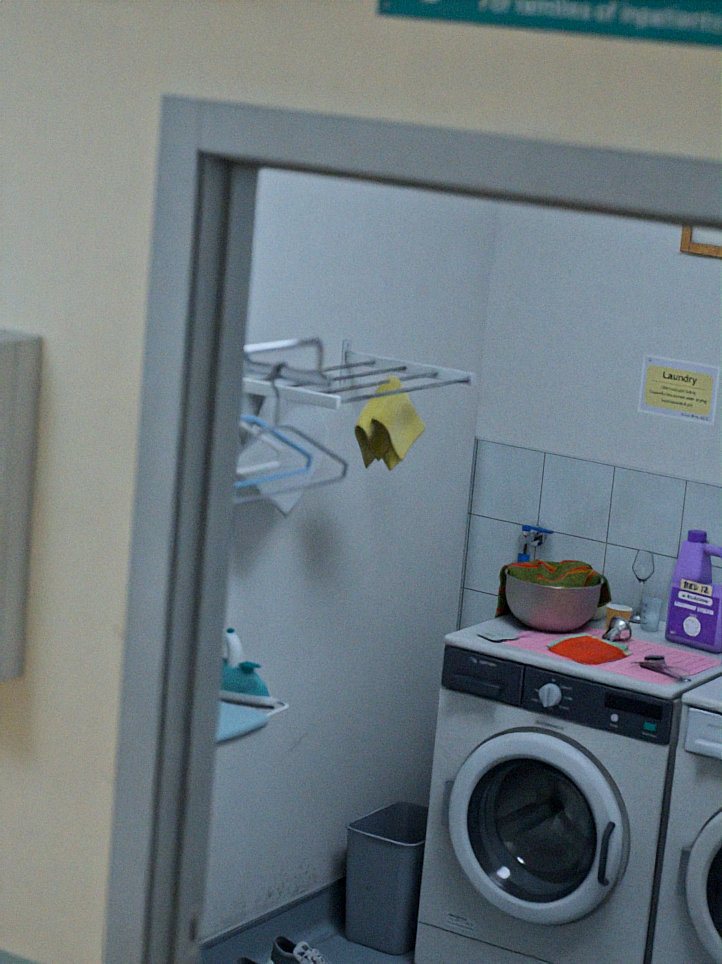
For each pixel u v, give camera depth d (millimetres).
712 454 5972
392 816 6190
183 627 3248
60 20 3203
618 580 6153
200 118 3087
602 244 6063
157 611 3222
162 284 3151
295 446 3910
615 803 5515
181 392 3159
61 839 3381
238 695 4997
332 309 5645
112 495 3255
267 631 5658
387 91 2945
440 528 6264
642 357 6042
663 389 6020
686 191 2735
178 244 3129
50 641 3346
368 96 2961
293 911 5980
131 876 3304
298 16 3001
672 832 5469
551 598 5746
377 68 2949
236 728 4796
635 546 6115
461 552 6382
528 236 6174
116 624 3278
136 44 3141
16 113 3263
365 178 3032
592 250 6081
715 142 2722
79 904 3378
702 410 5970
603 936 5599
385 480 5987
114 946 3336
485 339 6279
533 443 6240
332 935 6075
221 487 3243
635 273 6024
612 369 6092
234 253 3171
